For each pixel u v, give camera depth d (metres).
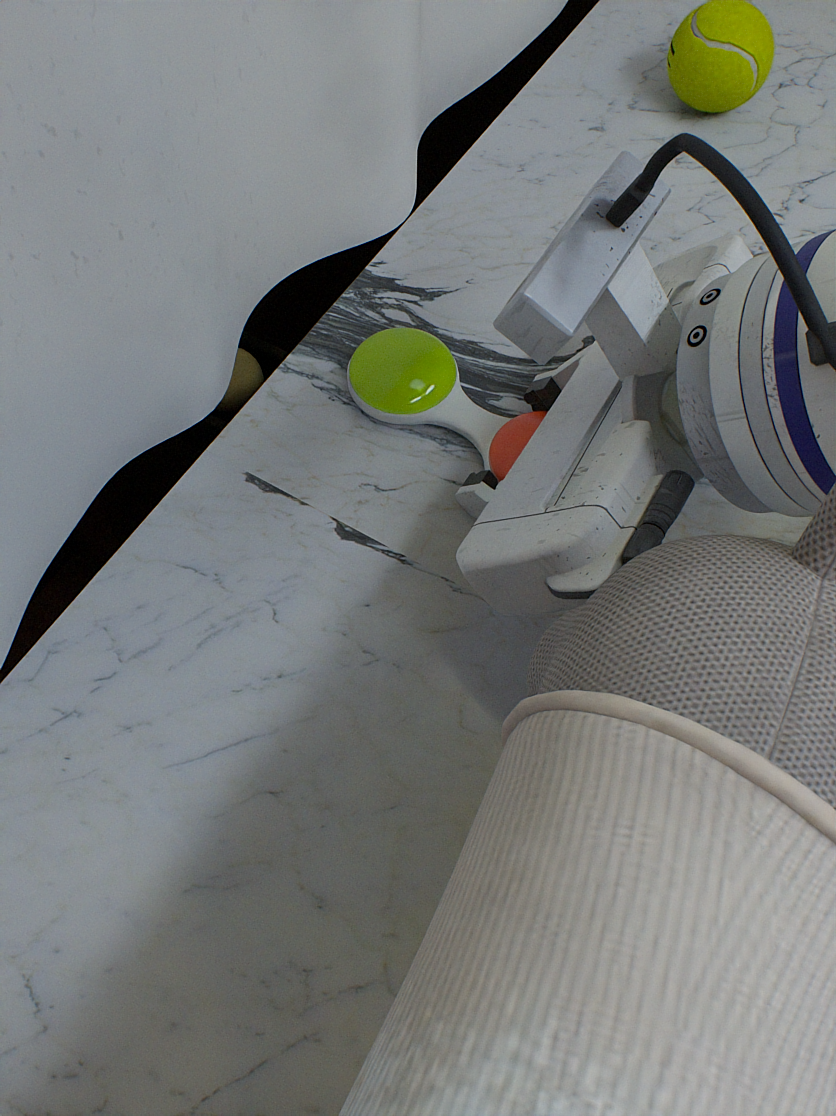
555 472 0.402
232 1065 0.364
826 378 0.304
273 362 0.879
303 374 0.528
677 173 0.613
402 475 0.496
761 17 0.594
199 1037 0.368
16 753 0.421
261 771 0.419
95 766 0.419
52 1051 0.365
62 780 0.416
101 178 0.367
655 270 0.476
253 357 0.857
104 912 0.390
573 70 0.662
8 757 0.420
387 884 0.397
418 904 0.393
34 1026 0.369
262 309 0.959
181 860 0.400
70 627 0.451
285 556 0.472
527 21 0.656
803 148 0.627
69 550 0.997
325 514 0.484
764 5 0.704
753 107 0.646
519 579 0.386
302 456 0.501
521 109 0.641
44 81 0.326
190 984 0.377
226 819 0.409
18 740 0.424
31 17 0.309
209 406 0.510
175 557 0.470
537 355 0.360
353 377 0.505
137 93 0.358
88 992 0.375
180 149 0.401
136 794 0.413
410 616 0.457
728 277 0.359
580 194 0.602
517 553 0.378
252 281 0.535
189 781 0.416
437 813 0.412
